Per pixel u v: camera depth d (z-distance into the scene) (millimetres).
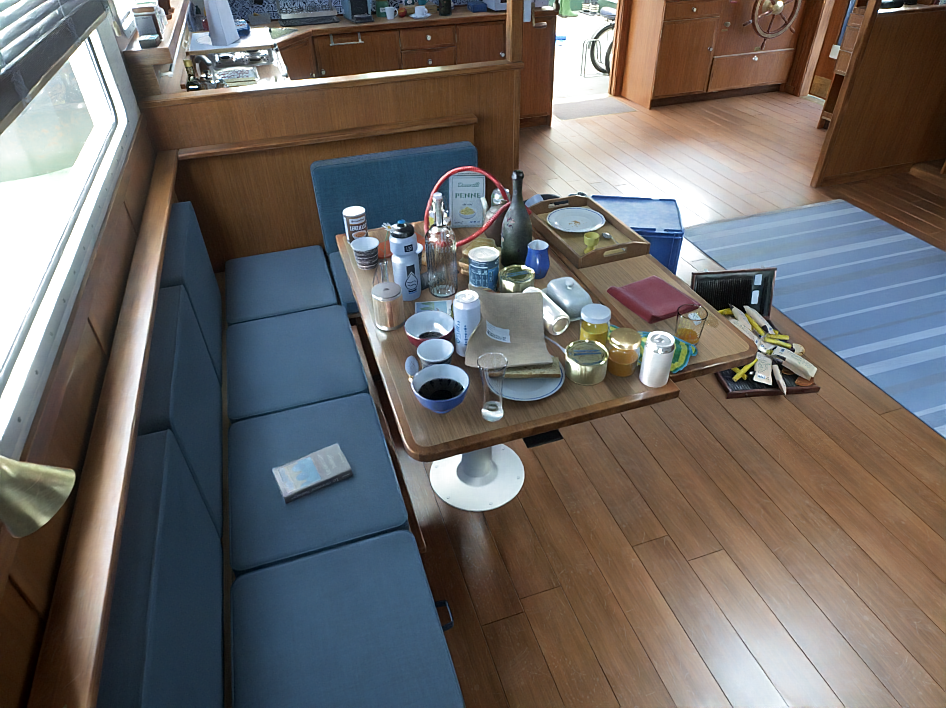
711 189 4191
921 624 1741
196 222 2183
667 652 1693
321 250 2641
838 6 5417
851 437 2323
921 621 1748
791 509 2065
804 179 4294
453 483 2173
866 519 2027
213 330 2016
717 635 1728
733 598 1816
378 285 1641
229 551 1453
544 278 1863
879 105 3947
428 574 1900
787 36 5692
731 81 5753
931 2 4446
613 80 5975
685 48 5418
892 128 4094
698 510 2070
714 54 5560
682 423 2402
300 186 2524
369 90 2439
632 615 1780
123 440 1094
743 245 3539
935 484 2137
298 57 4277
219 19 3333
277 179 2479
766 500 2098
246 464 1662
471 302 1461
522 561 1929
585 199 2237
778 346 2594
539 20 4812
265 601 1338
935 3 4436
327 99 2408
